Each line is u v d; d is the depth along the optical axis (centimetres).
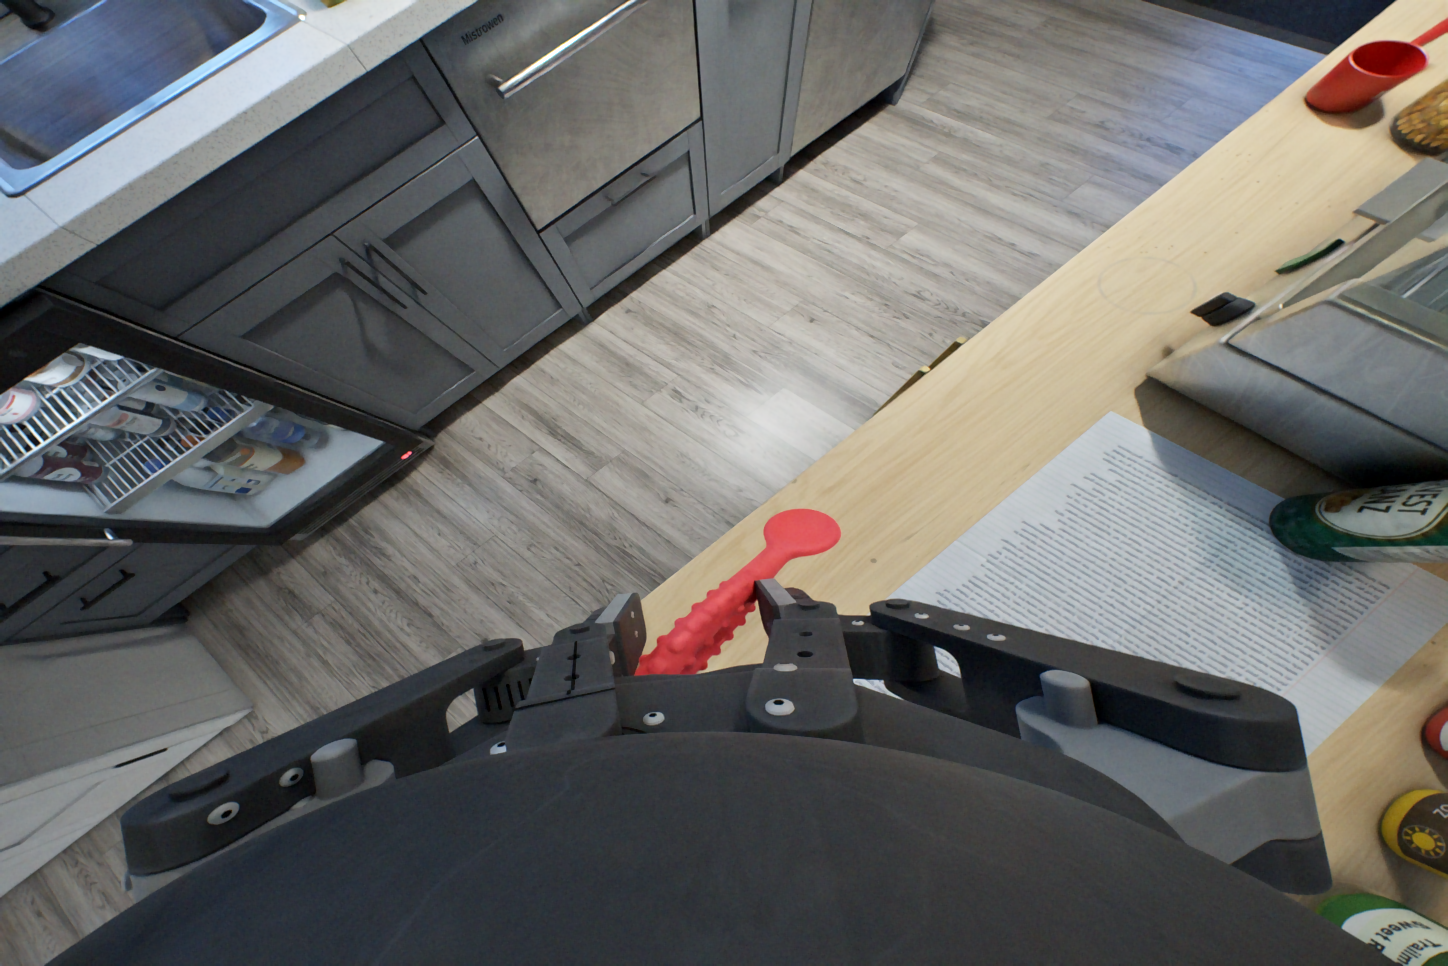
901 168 154.4
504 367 150.6
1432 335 24.7
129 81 77.2
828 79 129.3
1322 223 40.2
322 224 78.4
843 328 141.4
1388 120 42.0
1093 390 38.5
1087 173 146.3
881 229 149.1
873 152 157.3
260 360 90.2
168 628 134.7
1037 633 7.2
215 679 130.1
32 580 97.3
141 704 112.4
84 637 117.7
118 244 64.4
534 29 75.4
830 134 161.3
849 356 138.8
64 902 122.3
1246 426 35.0
